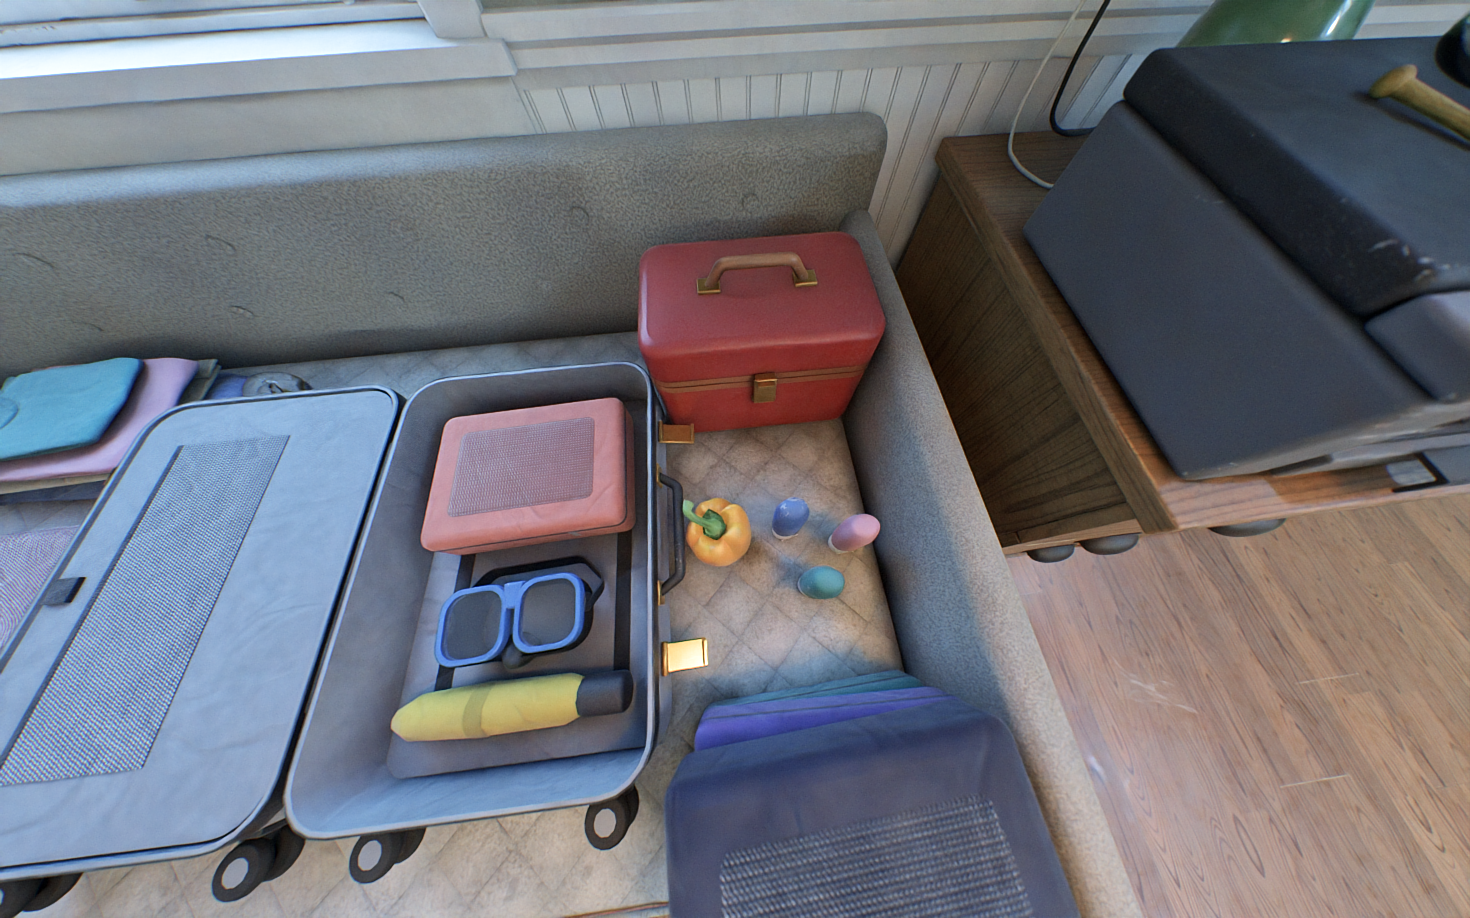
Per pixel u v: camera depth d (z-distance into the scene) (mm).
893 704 305
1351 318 195
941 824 213
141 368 510
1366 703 845
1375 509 1035
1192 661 884
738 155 429
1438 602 932
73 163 423
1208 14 338
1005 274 407
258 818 293
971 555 315
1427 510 1032
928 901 200
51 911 346
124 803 297
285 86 373
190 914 345
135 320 535
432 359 616
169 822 292
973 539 318
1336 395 200
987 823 213
